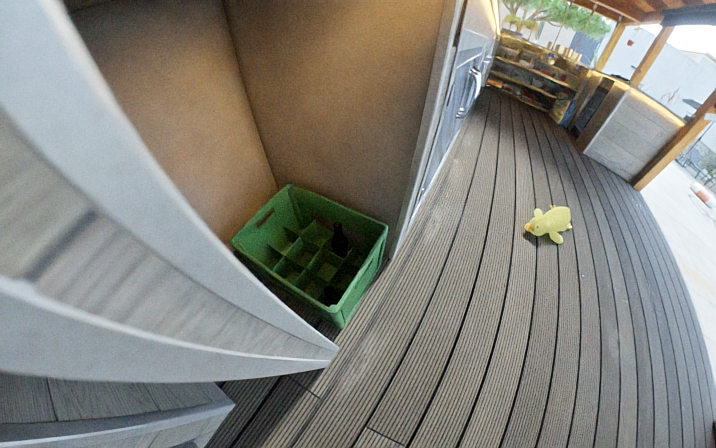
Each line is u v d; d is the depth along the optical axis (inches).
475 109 77.55
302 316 27.34
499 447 16.42
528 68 84.79
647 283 28.77
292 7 11.56
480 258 34.54
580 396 18.29
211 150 21.68
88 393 5.71
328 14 11.21
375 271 30.89
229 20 14.26
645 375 17.23
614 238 37.39
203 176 22.23
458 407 20.16
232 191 27.67
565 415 17.15
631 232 39.13
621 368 19.26
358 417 19.74
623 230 39.40
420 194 27.71
